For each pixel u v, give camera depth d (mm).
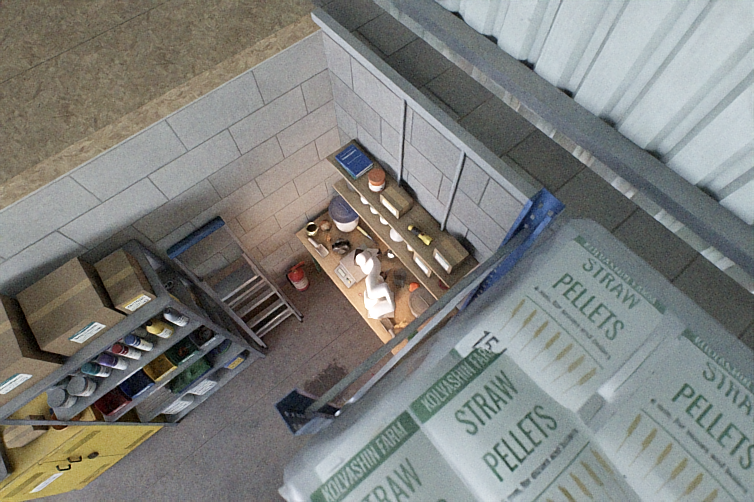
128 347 2392
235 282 3005
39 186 1788
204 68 1909
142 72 1915
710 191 1362
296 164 2870
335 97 2569
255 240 3244
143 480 3528
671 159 1367
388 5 2081
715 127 1199
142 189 2161
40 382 2045
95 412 2804
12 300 2037
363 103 2296
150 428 3472
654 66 1266
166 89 1863
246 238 3140
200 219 2635
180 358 2946
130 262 2168
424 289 3016
